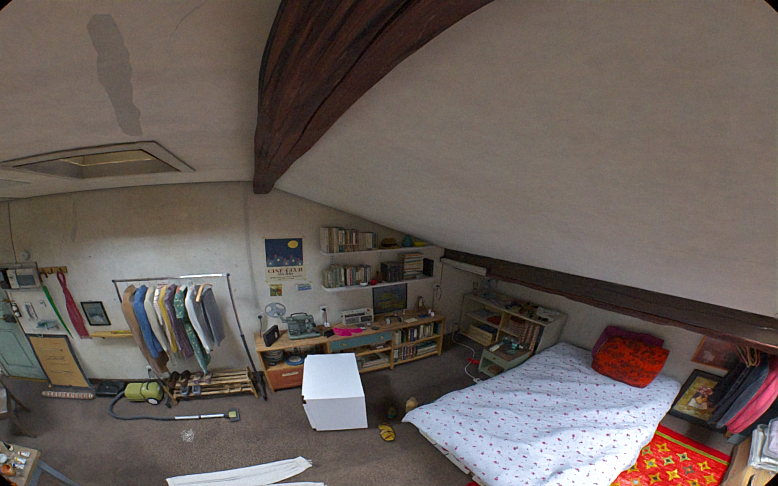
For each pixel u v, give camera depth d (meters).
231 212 1.984
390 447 1.393
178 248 1.824
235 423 1.490
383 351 2.728
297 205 2.227
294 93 0.243
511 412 1.393
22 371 0.875
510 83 0.245
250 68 0.317
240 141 0.790
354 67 0.196
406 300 2.925
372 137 0.558
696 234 0.367
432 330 2.770
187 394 1.605
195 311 1.606
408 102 0.367
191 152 0.849
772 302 0.355
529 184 0.539
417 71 0.277
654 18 0.064
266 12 0.173
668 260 0.596
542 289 2.103
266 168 0.838
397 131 0.491
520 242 1.239
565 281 1.756
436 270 3.049
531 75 0.216
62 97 0.196
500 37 0.171
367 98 0.385
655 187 0.314
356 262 2.582
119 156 0.965
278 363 2.119
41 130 0.266
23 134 0.234
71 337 1.324
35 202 1.061
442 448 1.251
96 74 0.186
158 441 1.011
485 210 0.888
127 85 0.258
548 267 1.794
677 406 1.071
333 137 0.619
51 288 1.226
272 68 0.183
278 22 0.117
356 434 1.542
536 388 1.644
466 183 0.682
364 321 2.580
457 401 1.613
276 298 2.286
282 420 1.637
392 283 2.545
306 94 0.251
